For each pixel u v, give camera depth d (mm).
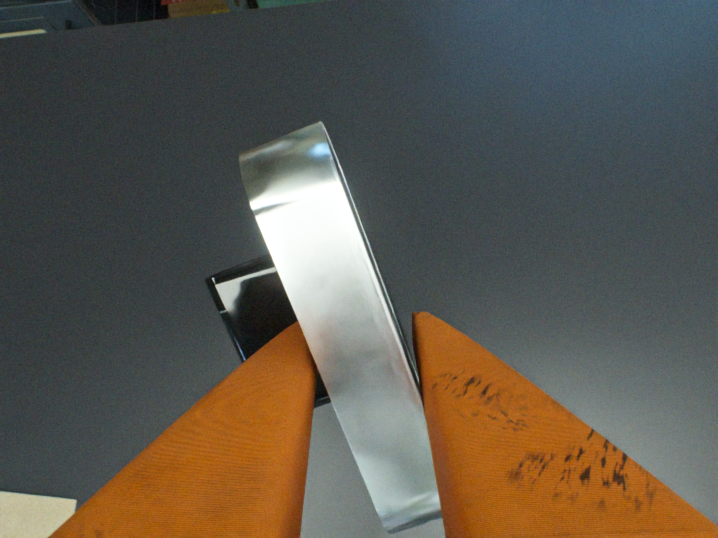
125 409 393
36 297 418
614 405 365
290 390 121
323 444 376
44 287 419
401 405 135
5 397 403
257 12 454
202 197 423
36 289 419
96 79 454
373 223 407
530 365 375
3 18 942
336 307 129
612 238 389
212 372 393
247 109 436
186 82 446
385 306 129
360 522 363
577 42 423
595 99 412
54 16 944
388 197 410
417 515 144
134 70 453
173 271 412
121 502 89
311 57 441
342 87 433
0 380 406
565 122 410
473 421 106
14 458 393
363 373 133
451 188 407
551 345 377
